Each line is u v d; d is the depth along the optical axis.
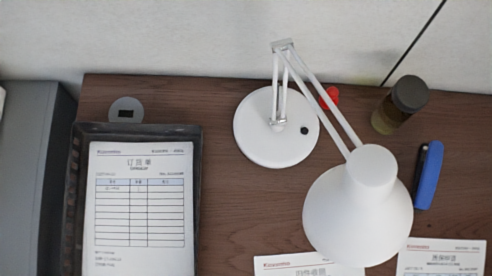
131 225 0.834
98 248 0.817
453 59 0.809
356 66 0.870
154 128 0.858
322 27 0.732
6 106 0.956
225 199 0.867
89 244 0.819
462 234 0.859
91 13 0.700
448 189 0.888
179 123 0.909
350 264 0.495
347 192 0.460
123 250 0.819
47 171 0.934
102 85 0.927
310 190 0.539
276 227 0.854
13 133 0.938
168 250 0.824
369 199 0.445
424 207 0.833
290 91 0.919
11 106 0.957
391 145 0.912
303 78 0.939
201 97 0.927
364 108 0.934
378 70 0.882
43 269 0.887
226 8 0.687
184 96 0.927
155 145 0.884
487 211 0.875
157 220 0.840
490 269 0.836
